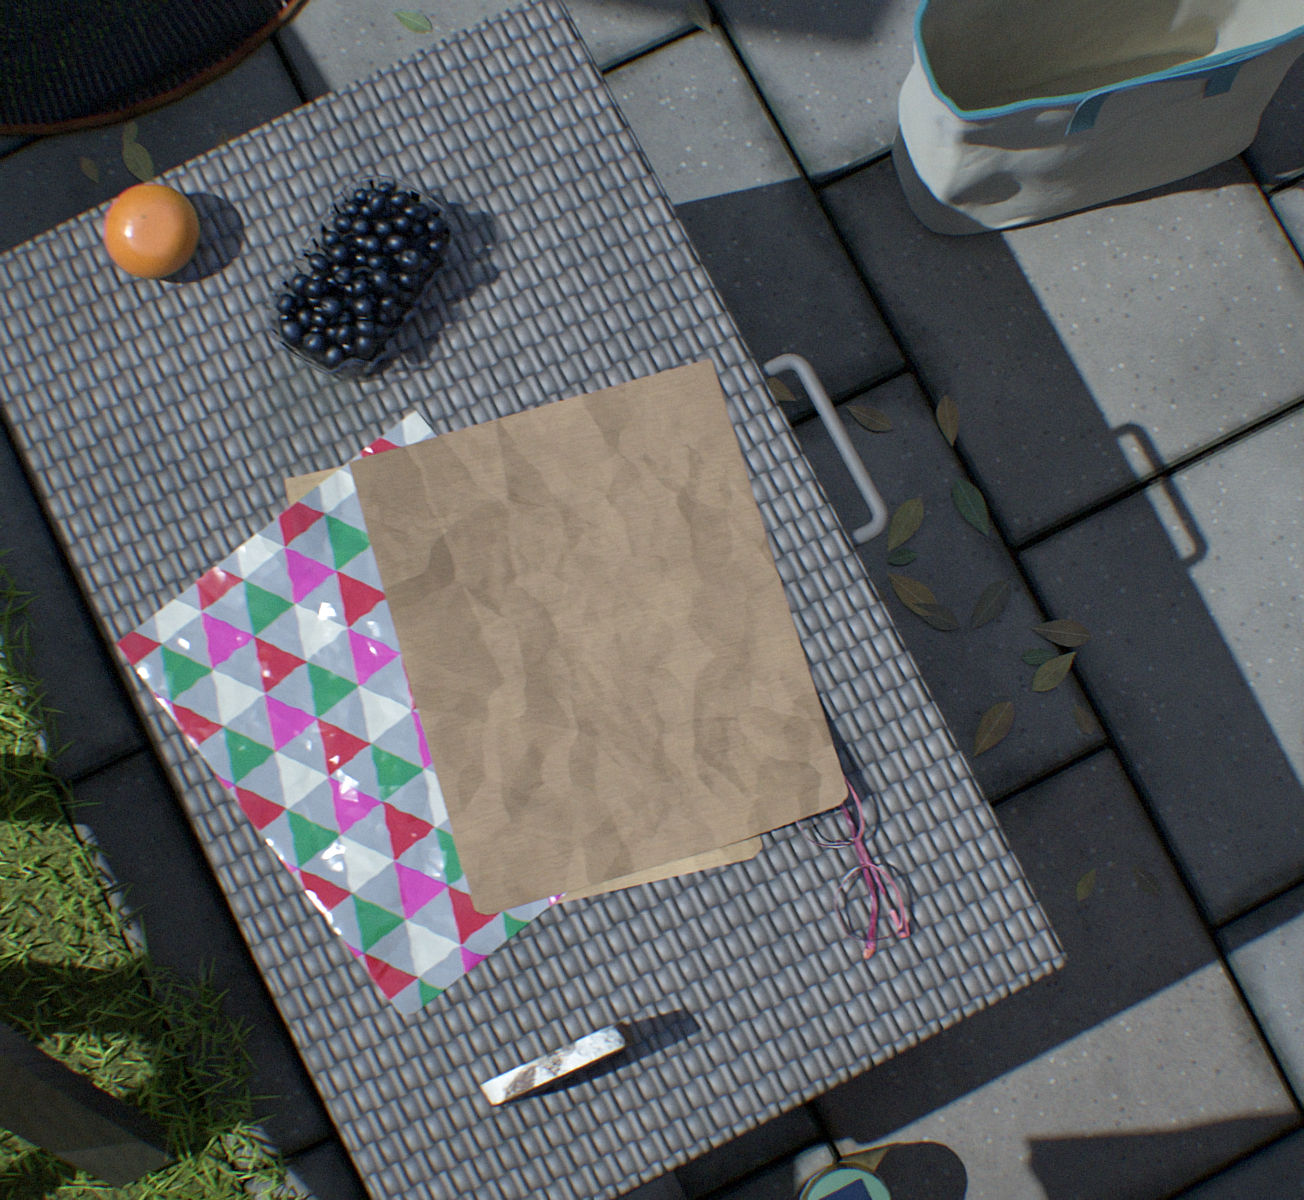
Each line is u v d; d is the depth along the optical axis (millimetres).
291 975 1736
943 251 2386
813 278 2381
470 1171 1711
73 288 1825
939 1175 2232
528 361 1814
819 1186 2115
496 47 1858
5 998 2263
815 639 1777
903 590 2326
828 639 1777
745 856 1748
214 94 2417
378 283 1750
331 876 1746
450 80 1853
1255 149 2405
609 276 1825
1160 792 2294
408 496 1792
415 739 1762
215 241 1831
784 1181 2232
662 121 2410
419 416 1804
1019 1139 2237
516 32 1860
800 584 1784
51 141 2410
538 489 1794
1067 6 2224
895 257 2385
